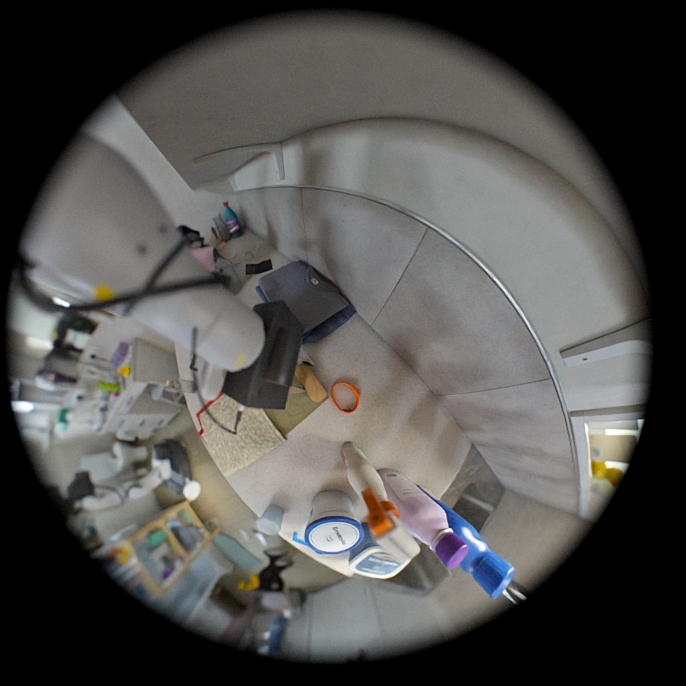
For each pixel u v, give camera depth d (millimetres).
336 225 224
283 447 240
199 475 569
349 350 349
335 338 361
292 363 158
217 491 537
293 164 153
